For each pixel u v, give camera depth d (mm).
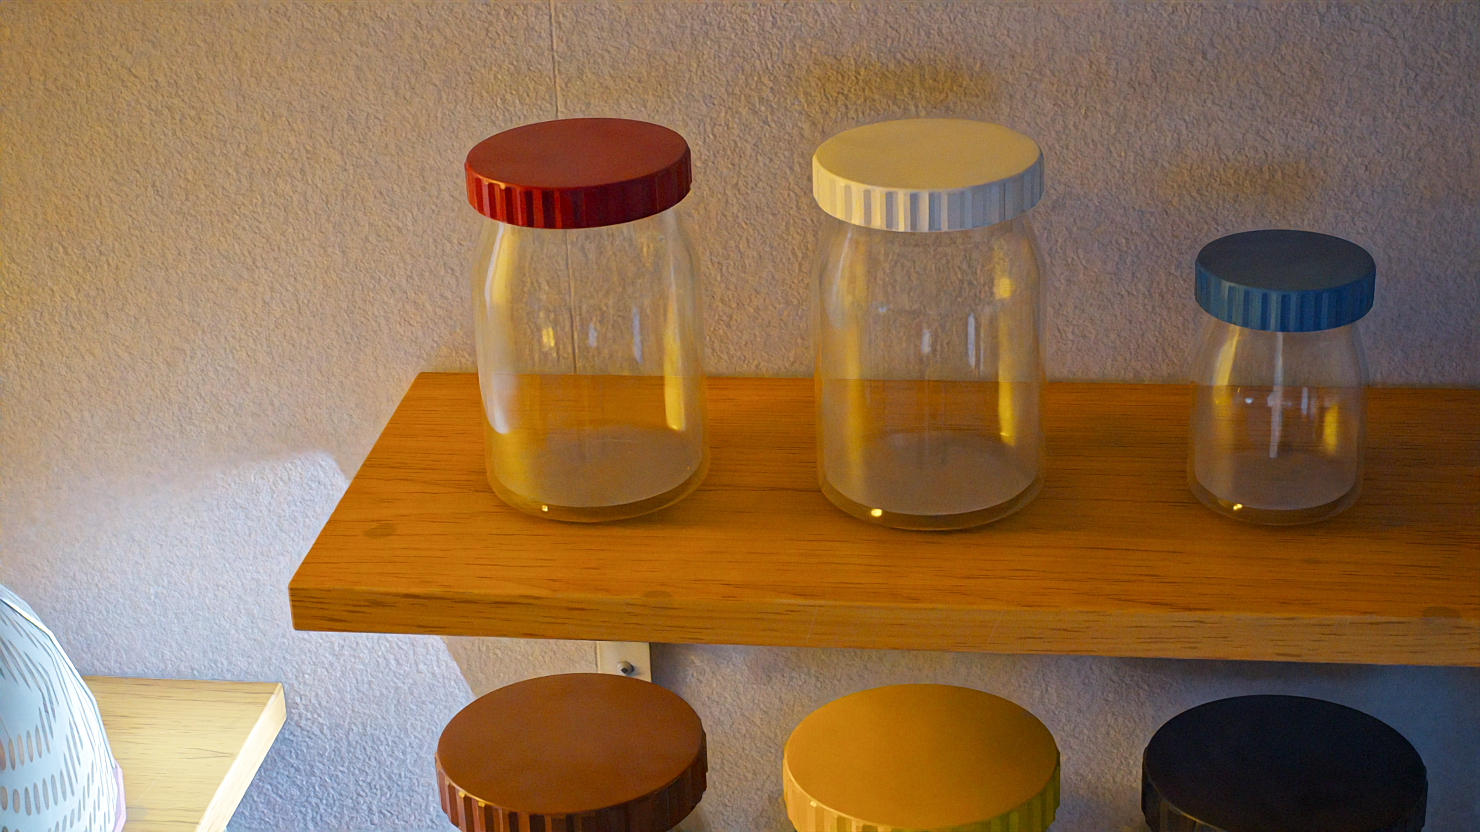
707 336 1089
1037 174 915
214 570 1172
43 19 1071
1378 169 1018
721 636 916
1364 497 960
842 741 1043
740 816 1188
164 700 1177
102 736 1106
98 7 1065
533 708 1078
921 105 1034
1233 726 1041
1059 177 1038
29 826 1001
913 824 986
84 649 1200
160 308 1120
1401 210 1024
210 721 1158
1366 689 1115
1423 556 915
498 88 1056
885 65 1029
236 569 1170
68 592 1188
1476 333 1041
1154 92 1018
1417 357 1049
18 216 1111
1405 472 978
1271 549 925
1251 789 997
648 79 1045
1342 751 1020
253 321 1116
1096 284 1055
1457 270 1031
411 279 1097
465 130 1065
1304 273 912
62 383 1142
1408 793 990
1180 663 1123
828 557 934
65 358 1137
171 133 1084
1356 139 1014
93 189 1100
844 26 1025
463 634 930
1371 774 1003
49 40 1074
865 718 1059
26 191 1105
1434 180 1017
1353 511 950
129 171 1094
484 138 1066
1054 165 1036
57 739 1033
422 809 1211
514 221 922
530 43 1046
